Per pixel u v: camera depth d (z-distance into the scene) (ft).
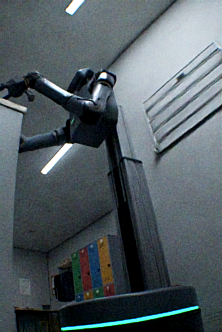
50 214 16.333
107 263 13.646
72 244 19.564
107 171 13.280
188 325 2.160
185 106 4.904
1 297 1.554
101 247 14.429
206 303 3.511
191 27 5.490
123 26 6.968
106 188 14.633
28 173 12.437
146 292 2.248
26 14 6.086
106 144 4.688
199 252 3.940
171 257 4.346
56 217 16.795
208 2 5.188
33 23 6.392
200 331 2.248
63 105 3.372
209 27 4.999
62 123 10.086
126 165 3.971
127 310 2.133
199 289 3.703
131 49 7.399
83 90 4.489
